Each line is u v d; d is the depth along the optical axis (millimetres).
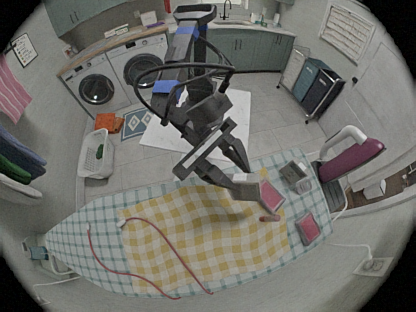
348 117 1060
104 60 1102
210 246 334
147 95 1802
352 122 1017
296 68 1412
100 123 1589
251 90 1919
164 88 227
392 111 410
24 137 537
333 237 405
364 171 919
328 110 1363
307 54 1320
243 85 1977
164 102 230
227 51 1655
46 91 783
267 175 419
